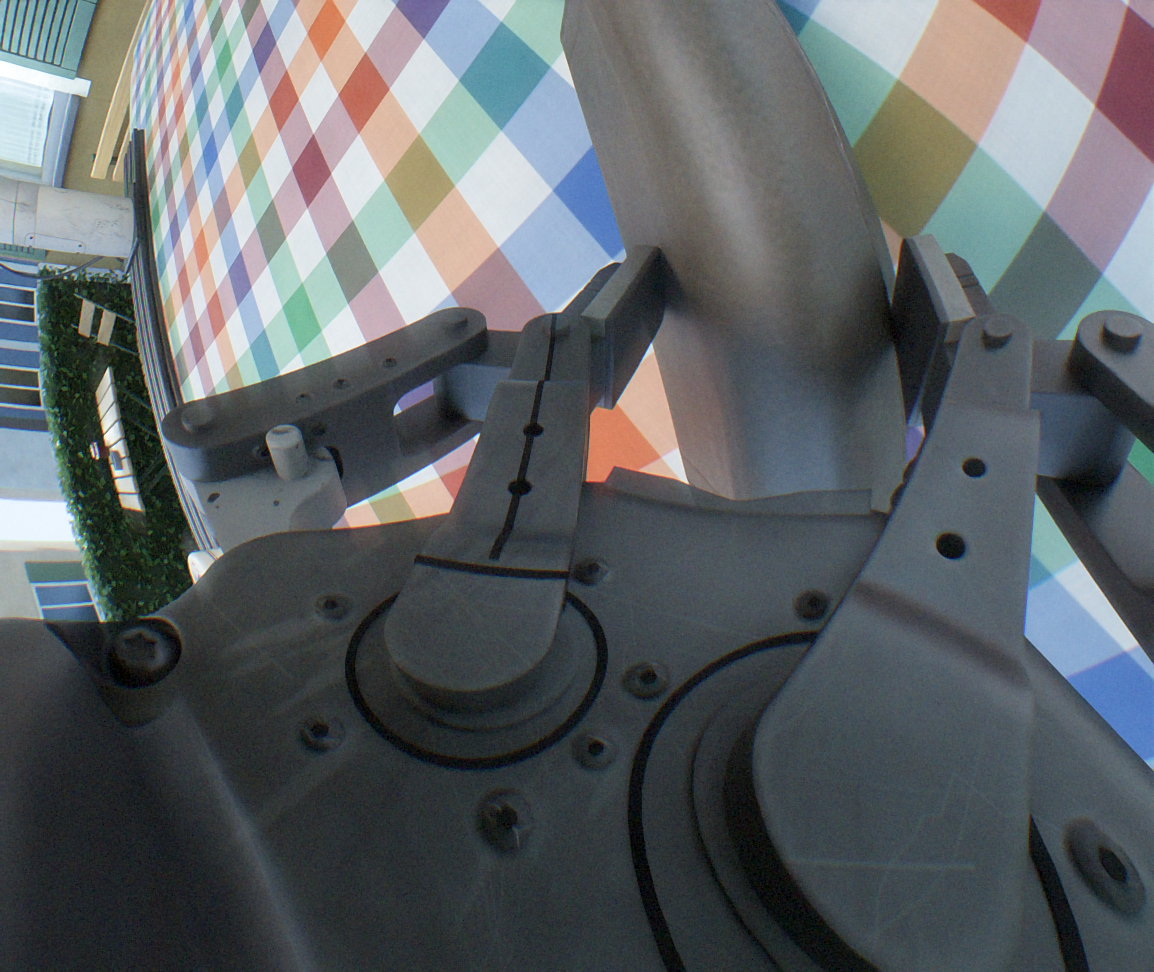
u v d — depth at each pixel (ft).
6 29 4.659
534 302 0.505
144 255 1.589
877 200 0.278
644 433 0.341
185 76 1.829
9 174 6.156
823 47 0.364
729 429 0.166
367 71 0.895
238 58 1.411
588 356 0.178
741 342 0.177
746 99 0.226
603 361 0.206
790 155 0.204
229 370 0.966
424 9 0.829
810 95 0.241
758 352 0.165
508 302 0.530
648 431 0.339
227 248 1.133
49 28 5.020
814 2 0.381
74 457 4.088
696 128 0.239
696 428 0.221
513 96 0.636
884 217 0.266
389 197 0.748
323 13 1.087
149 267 1.564
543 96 0.601
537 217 0.548
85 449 4.392
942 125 0.246
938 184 0.233
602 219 0.486
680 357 0.260
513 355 0.211
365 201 0.788
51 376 5.206
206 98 1.548
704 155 0.230
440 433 0.193
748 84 0.231
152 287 1.492
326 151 0.917
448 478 0.466
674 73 0.259
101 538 2.889
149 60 2.546
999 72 0.206
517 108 0.625
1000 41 0.210
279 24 1.251
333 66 0.988
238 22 1.501
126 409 5.730
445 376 0.212
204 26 1.801
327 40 1.038
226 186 1.233
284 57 1.171
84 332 5.618
